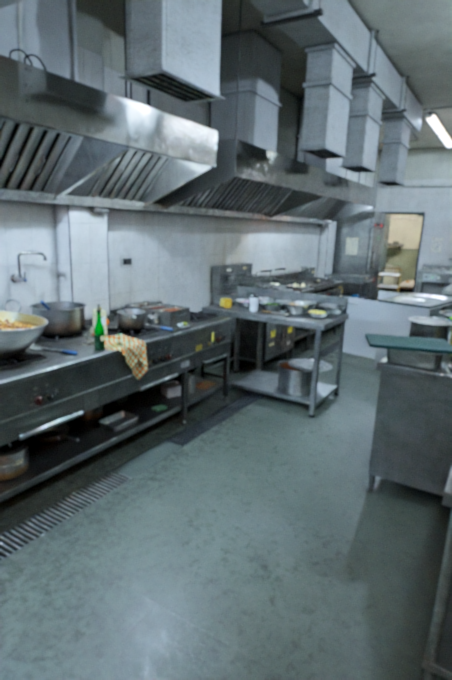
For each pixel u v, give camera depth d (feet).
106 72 11.825
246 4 12.711
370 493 9.540
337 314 14.021
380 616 6.487
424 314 16.665
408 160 33.458
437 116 23.927
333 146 13.279
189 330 11.947
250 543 7.892
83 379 9.140
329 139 12.935
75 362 8.847
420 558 7.678
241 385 14.686
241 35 14.522
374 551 7.807
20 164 9.071
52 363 8.676
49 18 8.483
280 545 7.870
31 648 5.807
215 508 8.839
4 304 9.587
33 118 7.046
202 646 5.922
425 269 33.076
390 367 8.801
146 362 10.418
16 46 8.040
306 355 19.909
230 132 15.345
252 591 6.850
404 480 9.111
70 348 9.750
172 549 7.676
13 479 8.562
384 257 37.878
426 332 10.349
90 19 10.602
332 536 8.151
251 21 13.743
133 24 6.987
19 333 8.075
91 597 6.632
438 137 29.045
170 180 12.160
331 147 13.123
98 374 9.469
